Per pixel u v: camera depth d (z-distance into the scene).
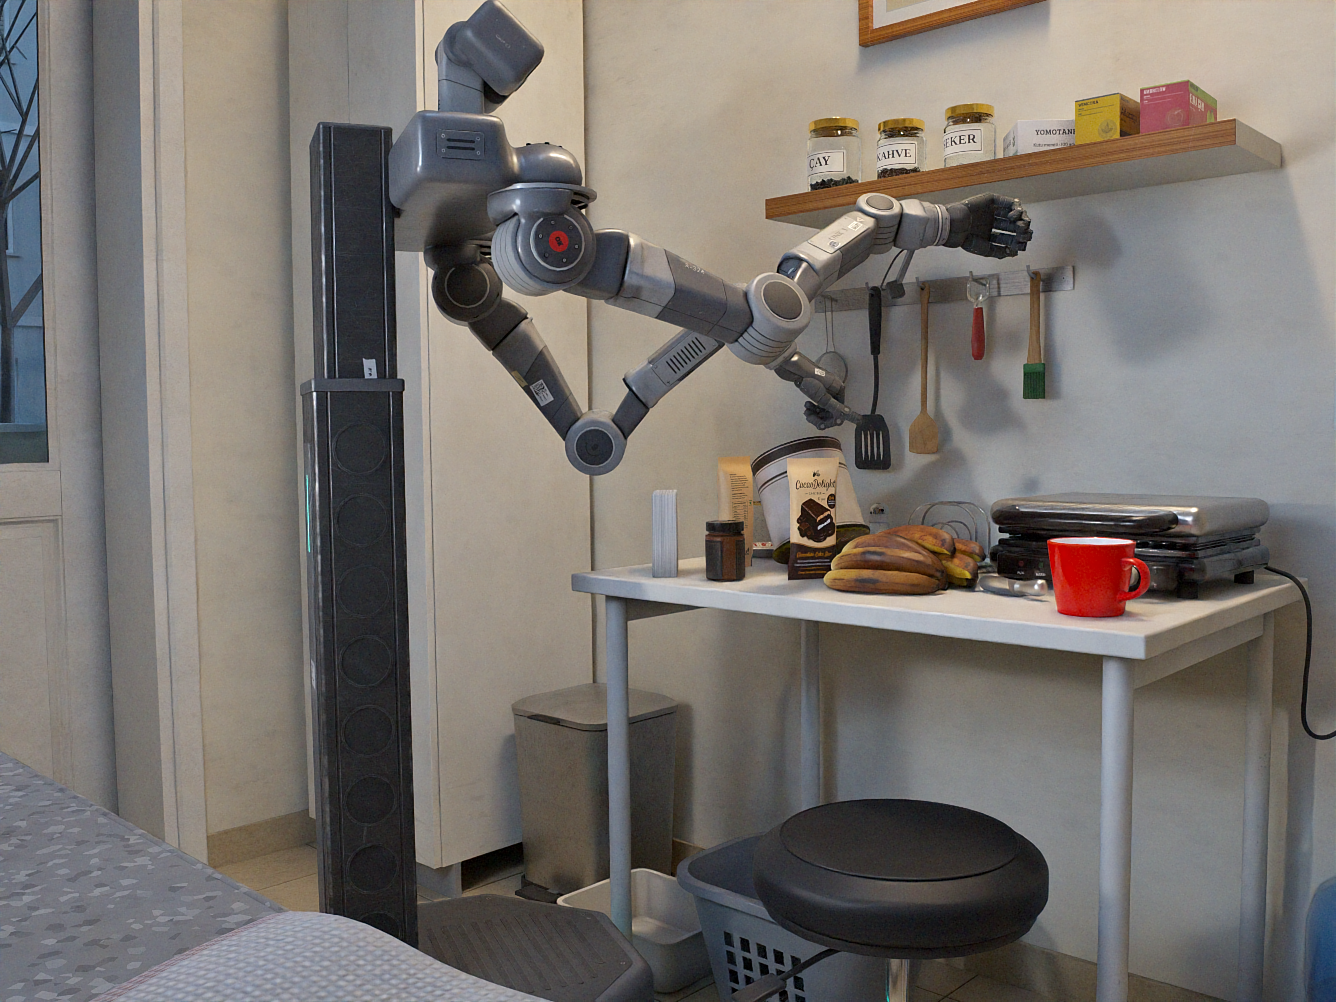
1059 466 1.963
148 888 0.184
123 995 0.141
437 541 2.415
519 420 2.561
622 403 1.798
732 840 2.123
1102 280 1.897
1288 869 1.739
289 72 2.680
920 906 1.221
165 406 2.549
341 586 1.461
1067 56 1.917
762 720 2.427
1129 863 1.316
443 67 1.541
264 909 0.176
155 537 2.554
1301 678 1.718
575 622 2.694
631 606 1.878
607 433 1.792
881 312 2.150
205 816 2.634
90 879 0.188
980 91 2.027
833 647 2.296
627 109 2.609
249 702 2.722
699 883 1.921
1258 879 1.682
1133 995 1.902
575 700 2.453
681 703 2.581
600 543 2.732
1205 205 1.780
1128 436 1.881
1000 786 2.064
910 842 1.348
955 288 2.073
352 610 1.468
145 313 2.524
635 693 2.512
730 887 2.086
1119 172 1.733
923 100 2.104
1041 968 2.012
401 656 1.493
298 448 2.722
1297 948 1.734
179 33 2.539
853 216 1.656
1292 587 1.620
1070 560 1.357
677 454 2.554
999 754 2.062
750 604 1.613
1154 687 1.870
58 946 0.162
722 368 2.456
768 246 2.359
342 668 1.466
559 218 1.353
